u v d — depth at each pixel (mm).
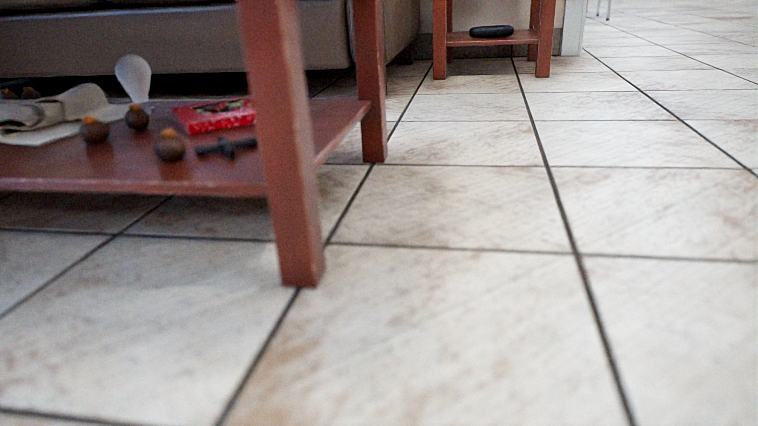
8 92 1050
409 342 500
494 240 683
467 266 625
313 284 594
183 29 1563
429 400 430
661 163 915
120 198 903
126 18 1582
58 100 898
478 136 1133
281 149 526
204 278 634
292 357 489
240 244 714
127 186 609
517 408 417
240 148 706
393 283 599
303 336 518
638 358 462
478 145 1073
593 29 3040
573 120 1217
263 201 855
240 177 596
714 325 498
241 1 469
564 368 456
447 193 842
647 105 1306
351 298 576
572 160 955
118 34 1610
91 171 648
